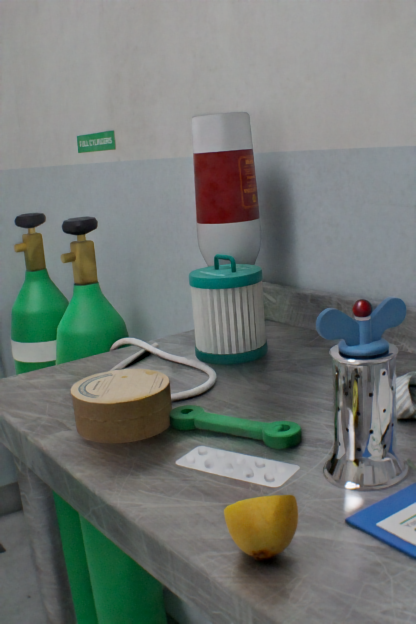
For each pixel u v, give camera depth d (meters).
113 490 0.488
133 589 1.205
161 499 0.471
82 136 1.343
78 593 1.408
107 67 1.225
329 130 0.815
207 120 0.823
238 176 0.831
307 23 0.814
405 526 0.399
